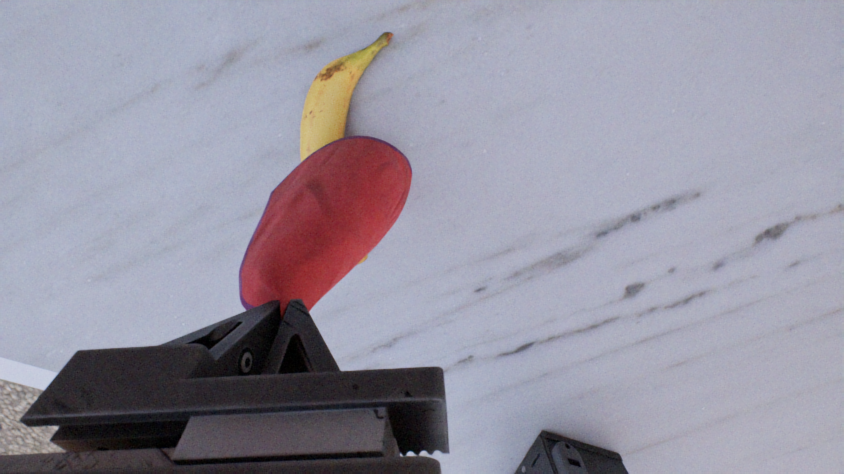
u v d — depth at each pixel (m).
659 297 0.347
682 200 0.317
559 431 0.398
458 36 0.274
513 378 0.375
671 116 0.294
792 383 0.381
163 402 0.077
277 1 0.266
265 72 0.281
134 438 0.082
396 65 0.280
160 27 0.270
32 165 0.302
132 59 0.277
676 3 0.269
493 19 0.271
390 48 0.276
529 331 0.357
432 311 0.349
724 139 0.300
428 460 0.065
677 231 0.326
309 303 0.151
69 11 0.267
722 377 0.377
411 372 0.078
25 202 0.311
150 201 0.312
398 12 0.269
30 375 0.371
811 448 0.410
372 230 0.201
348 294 0.342
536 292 0.344
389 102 0.289
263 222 0.198
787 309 0.352
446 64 0.280
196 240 0.324
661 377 0.376
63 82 0.282
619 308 0.350
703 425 0.397
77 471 0.067
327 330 0.355
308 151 0.274
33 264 0.329
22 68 0.278
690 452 0.410
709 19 0.272
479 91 0.287
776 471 0.420
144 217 0.317
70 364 0.086
